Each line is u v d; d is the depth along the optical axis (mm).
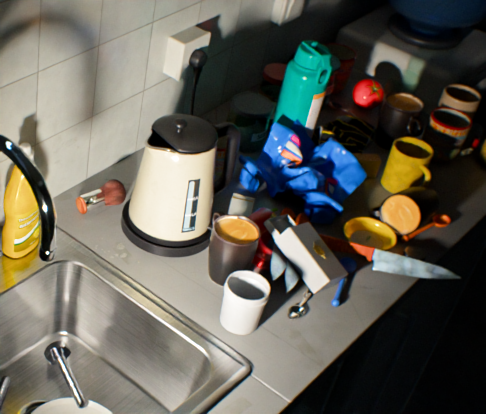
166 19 1655
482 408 2537
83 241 1588
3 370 1560
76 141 1642
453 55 2114
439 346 2720
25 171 1170
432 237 1671
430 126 1834
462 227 1702
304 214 1667
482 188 1809
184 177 1482
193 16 1720
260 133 1813
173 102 1833
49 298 1579
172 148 1599
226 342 1419
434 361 2669
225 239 1458
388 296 1532
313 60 1719
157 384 1516
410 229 1635
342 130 1915
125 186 1727
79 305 1588
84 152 1681
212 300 1493
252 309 1389
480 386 2603
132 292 1490
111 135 1721
